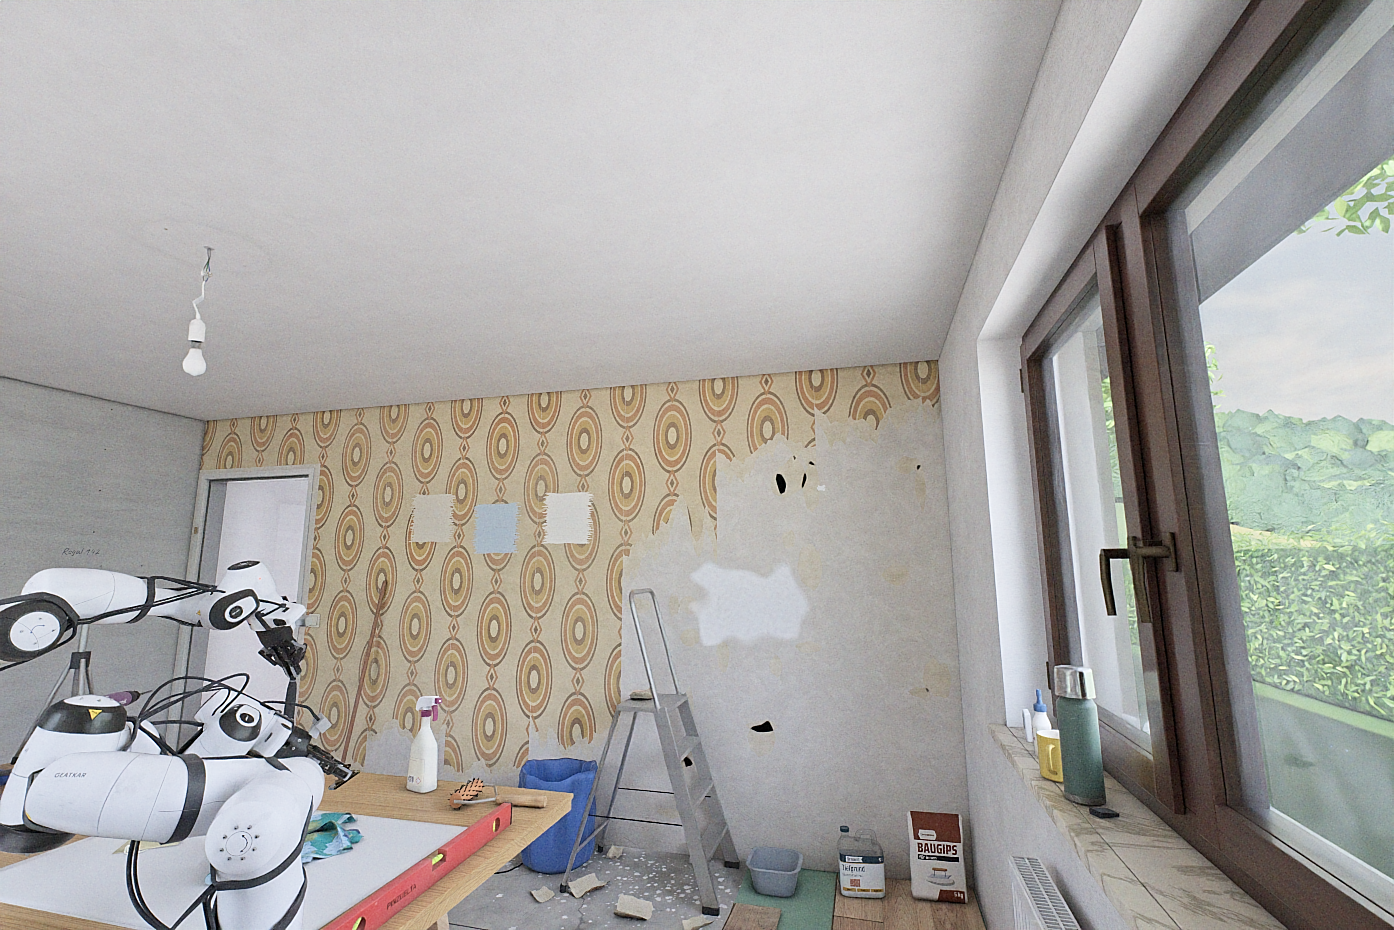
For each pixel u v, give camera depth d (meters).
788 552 3.169
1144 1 0.837
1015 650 1.934
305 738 1.455
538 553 3.536
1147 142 1.117
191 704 4.108
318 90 1.344
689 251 2.040
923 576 2.984
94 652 3.681
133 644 3.877
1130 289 1.237
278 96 1.361
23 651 1.106
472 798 1.762
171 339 2.812
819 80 1.322
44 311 2.500
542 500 3.581
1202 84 0.955
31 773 0.899
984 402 2.071
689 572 3.289
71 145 1.517
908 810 2.846
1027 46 1.237
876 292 2.353
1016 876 1.386
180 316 2.555
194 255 2.055
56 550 3.530
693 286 2.296
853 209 1.802
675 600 3.285
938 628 2.932
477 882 1.356
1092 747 1.292
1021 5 1.146
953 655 2.897
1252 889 0.924
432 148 1.532
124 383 3.483
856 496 3.124
